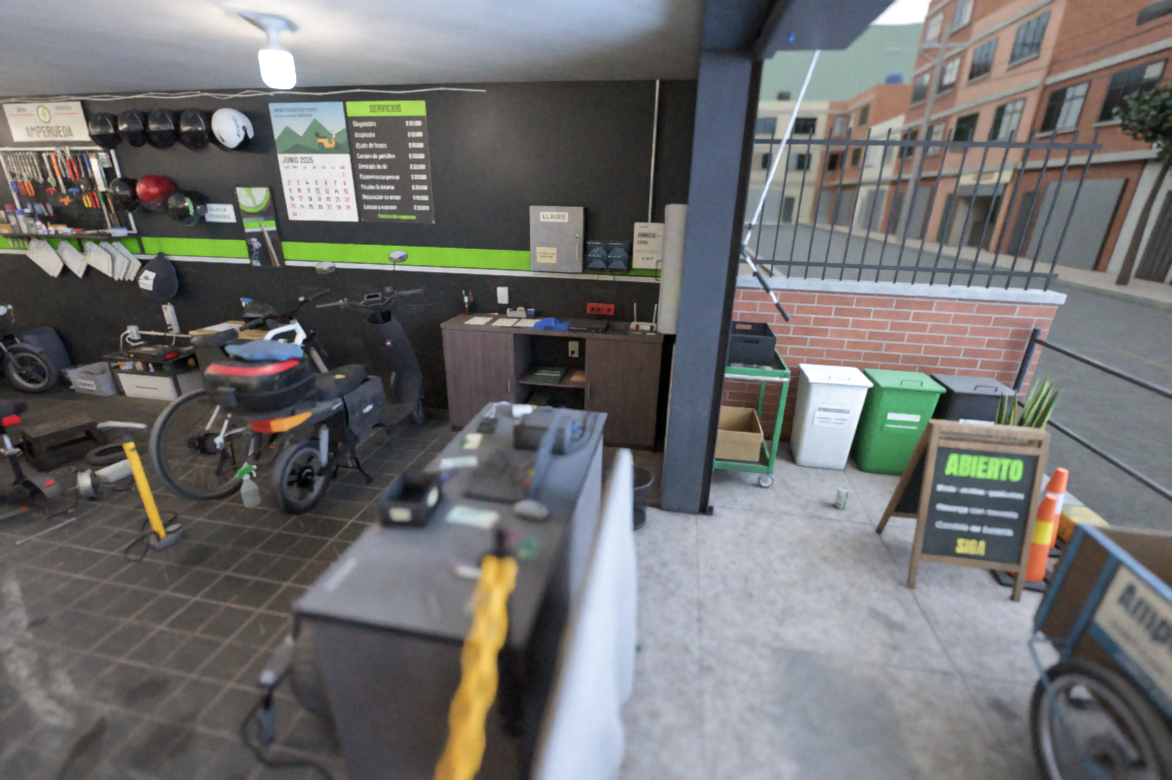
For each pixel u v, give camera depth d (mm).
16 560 2410
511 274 3732
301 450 2693
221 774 1549
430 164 3549
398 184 3638
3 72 3111
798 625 2162
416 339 4066
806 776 1587
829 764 1622
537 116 3314
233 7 1987
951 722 1760
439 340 4033
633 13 1989
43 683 1813
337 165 3667
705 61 2111
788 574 2459
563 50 2524
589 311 3687
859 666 1973
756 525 2826
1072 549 1644
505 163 3457
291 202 3833
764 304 3488
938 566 2529
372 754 1449
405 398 3619
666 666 1958
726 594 2326
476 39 2370
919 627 2161
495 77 3140
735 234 2386
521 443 2062
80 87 3580
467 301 3791
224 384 2223
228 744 1636
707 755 1644
